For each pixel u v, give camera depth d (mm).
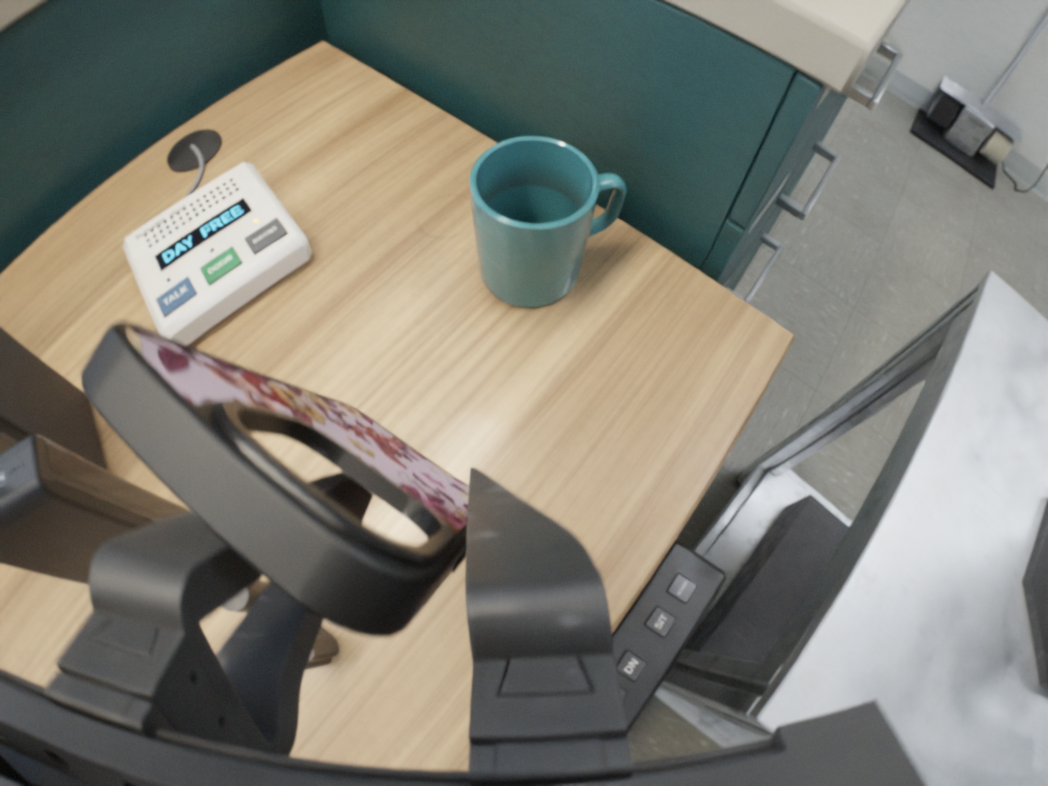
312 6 521
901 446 405
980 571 318
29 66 277
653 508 330
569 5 356
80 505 161
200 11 406
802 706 261
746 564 848
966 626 295
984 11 1628
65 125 340
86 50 322
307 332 352
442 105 528
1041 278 1638
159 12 368
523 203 401
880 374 637
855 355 1315
